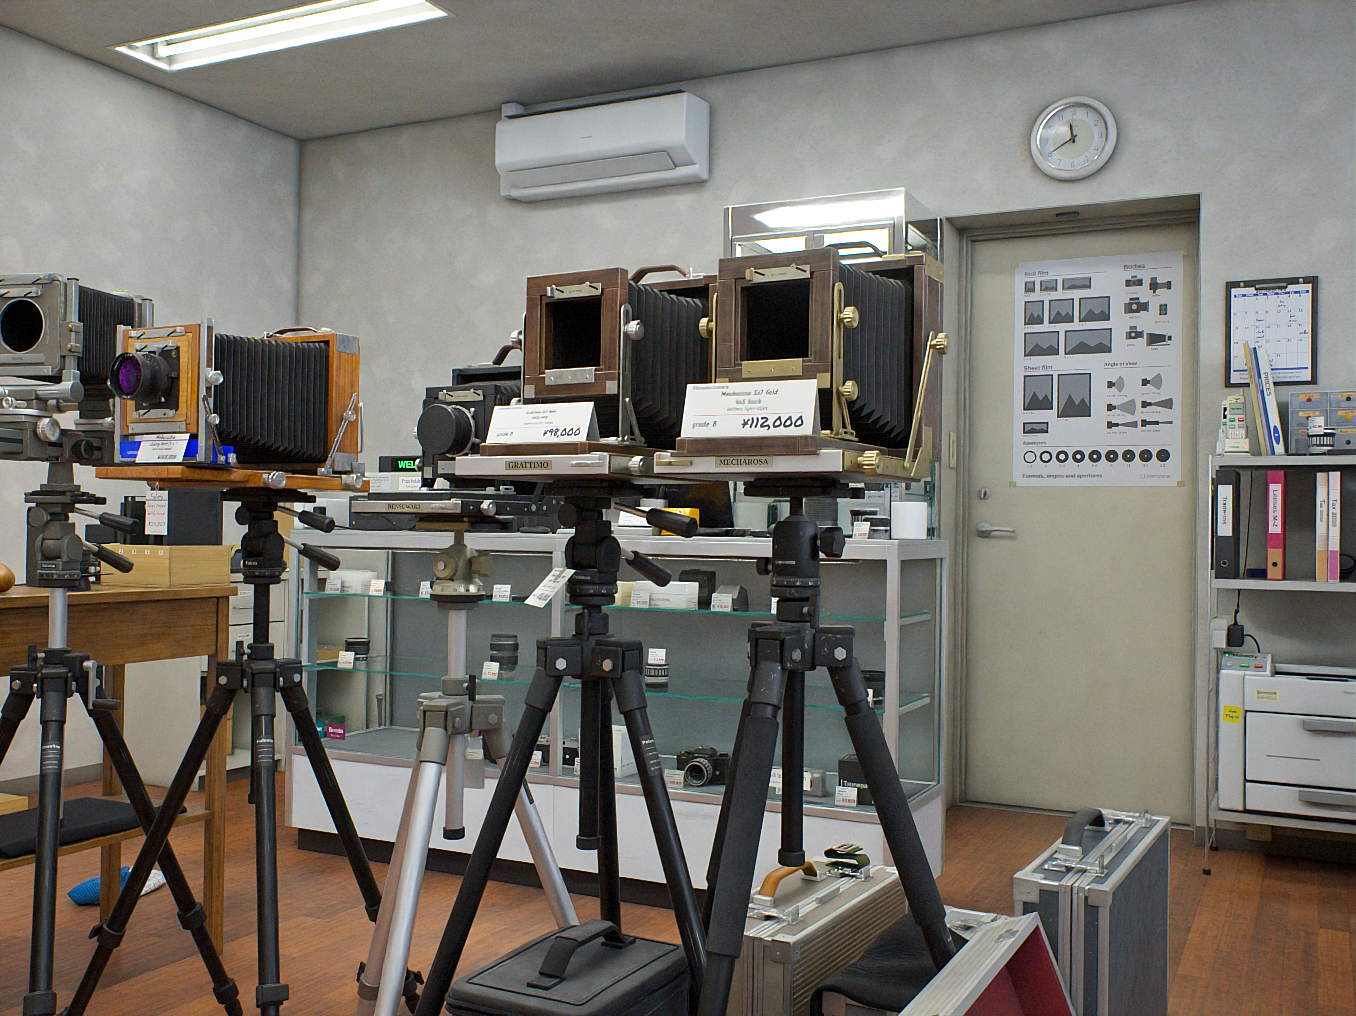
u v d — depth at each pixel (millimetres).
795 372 1447
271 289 5425
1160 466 4234
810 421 1373
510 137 4837
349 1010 2498
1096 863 1615
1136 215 4225
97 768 4668
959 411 4474
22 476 4391
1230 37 3923
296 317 5558
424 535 3507
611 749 1753
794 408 1385
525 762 1616
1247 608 3874
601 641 1632
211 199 5129
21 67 4377
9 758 4356
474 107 5083
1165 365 4233
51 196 4483
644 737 1601
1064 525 4368
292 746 3703
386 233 5353
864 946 1983
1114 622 4291
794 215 4065
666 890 3195
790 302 1706
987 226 4421
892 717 2916
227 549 2811
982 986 1314
